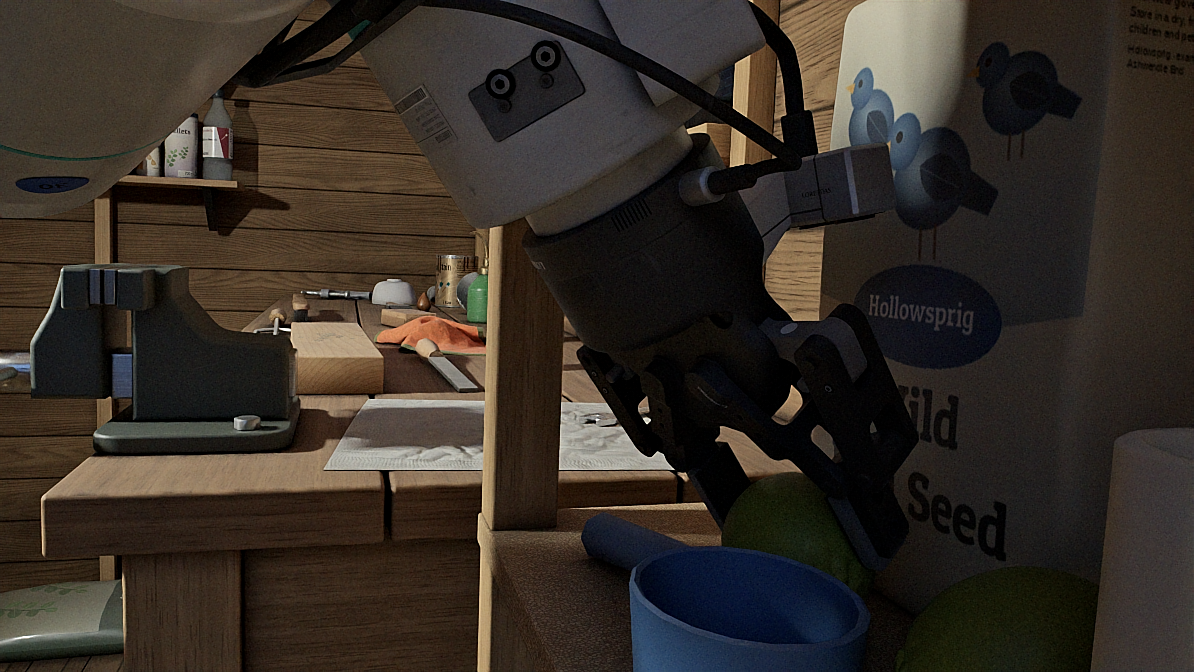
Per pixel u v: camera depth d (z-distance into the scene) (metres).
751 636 0.315
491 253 0.472
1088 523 0.283
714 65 0.240
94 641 2.085
